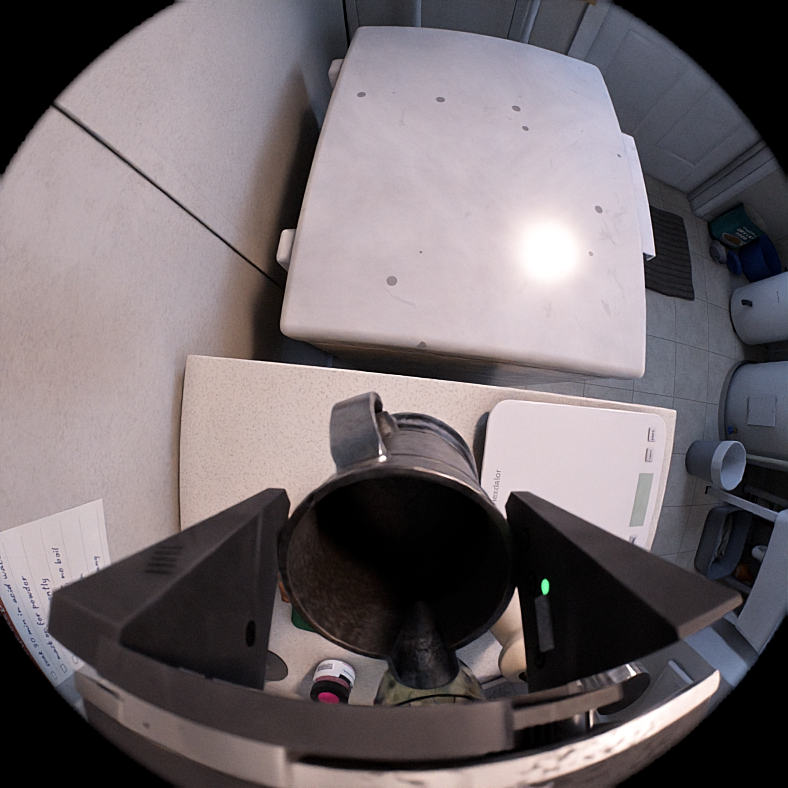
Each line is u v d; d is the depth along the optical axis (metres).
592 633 0.059
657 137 0.933
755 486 1.208
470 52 0.419
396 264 0.425
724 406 1.178
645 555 0.063
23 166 0.095
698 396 1.229
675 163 1.036
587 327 0.416
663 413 0.363
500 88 0.418
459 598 0.137
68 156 0.146
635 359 0.414
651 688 0.919
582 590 0.068
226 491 0.382
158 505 0.366
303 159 0.679
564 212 0.416
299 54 0.478
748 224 0.914
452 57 0.420
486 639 0.371
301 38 0.453
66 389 0.218
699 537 1.225
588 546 0.073
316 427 0.378
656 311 1.237
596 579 0.063
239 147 0.418
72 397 0.226
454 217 0.422
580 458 0.348
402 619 0.137
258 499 0.113
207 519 0.089
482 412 0.372
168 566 0.058
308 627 0.375
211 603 0.065
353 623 0.129
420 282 0.424
